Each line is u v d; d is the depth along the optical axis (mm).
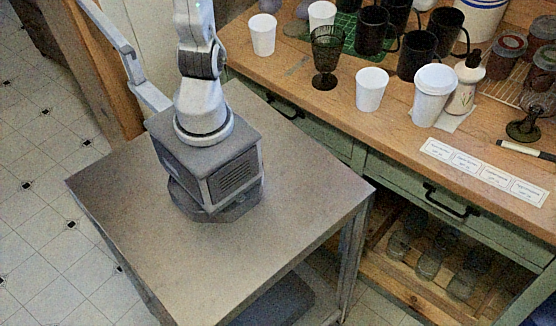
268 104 1347
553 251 1117
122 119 1558
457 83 1174
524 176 1124
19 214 2217
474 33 1364
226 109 1006
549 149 1165
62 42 1415
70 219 2189
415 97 1168
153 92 1083
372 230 1937
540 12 1361
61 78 2730
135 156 1258
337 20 1482
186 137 969
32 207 2236
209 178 968
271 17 1368
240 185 1066
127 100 1533
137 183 1206
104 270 2034
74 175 1230
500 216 1103
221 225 1124
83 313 1932
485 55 1362
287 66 1380
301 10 1456
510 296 1764
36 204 2244
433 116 1184
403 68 1284
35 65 2798
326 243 1911
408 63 1262
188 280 1048
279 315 1626
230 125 987
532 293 1256
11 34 2961
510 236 1172
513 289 1778
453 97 1198
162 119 1033
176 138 1000
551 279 1178
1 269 2063
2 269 2063
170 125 1022
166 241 1107
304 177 1194
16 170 2364
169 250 1093
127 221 1143
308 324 1708
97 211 1163
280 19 1504
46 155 2412
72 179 1222
